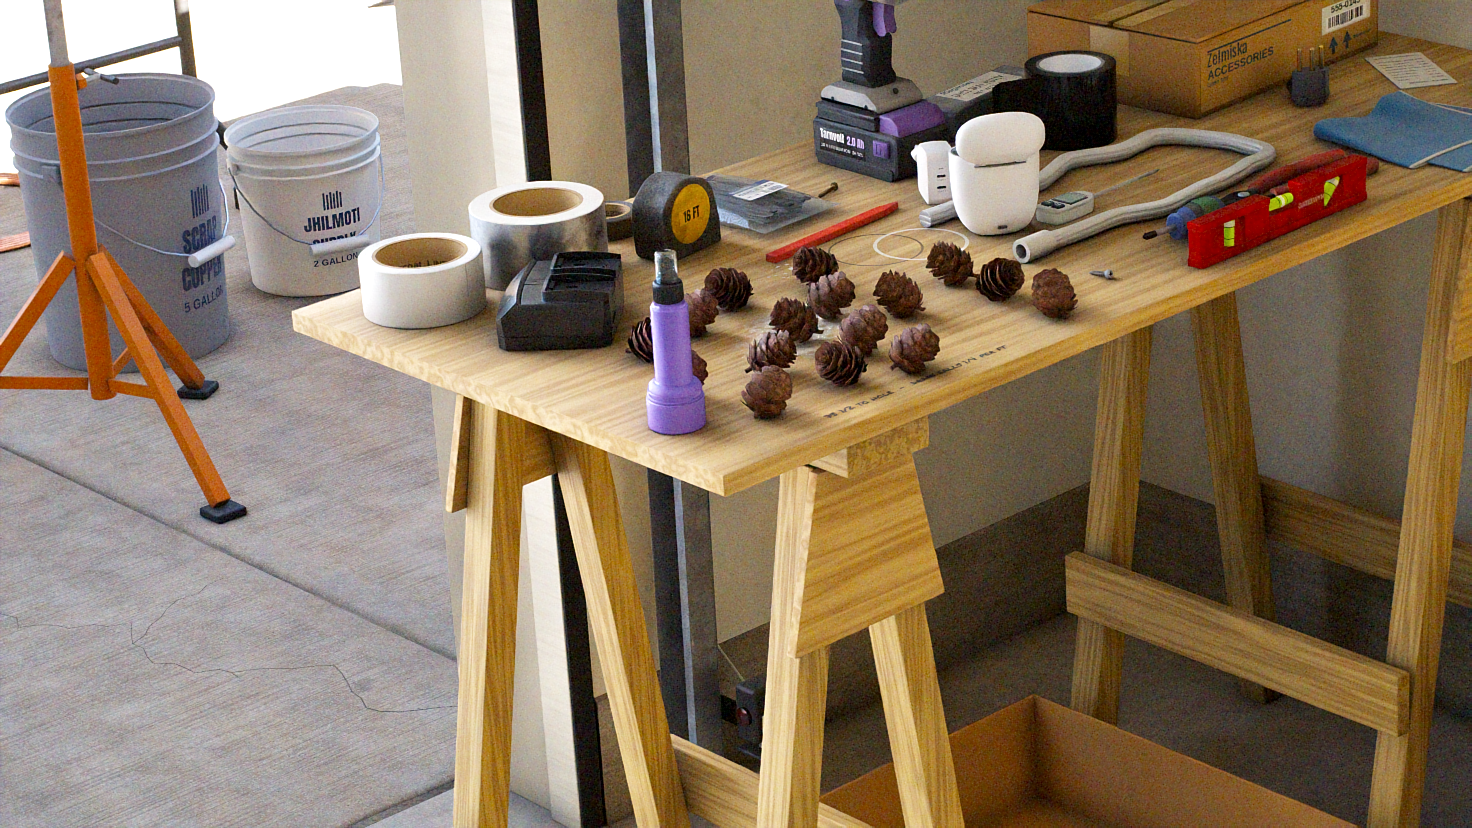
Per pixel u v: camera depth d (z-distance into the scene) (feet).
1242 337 13.483
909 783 10.225
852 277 10.342
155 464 16.159
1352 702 11.754
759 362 9.612
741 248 10.627
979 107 11.481
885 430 9.411
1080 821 12.596
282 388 16.935
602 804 12.951
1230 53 11.550
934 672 10.075
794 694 9.735
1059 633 14.028
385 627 14.484
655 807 11.363
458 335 10.092
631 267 10.530
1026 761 12.696
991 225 10.553
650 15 11.604
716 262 10.527
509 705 10.841
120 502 15.832
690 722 12.570
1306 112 11.513
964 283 10.243
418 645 14.269
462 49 11.979
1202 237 10.206
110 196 16.871
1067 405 13.932
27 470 16.182
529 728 12.867
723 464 9.126
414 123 12.311
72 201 15.678
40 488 15.979
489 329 10.122
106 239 16.957
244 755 13.470
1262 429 13.543
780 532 9.688
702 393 9.346
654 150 11.791
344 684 13.978
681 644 12.647
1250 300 13.397
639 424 9.406
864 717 13.463
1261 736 13.140
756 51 12.403
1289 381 13.369
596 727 13.515
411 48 12.196
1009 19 13.200
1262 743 13.089
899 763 10.218
